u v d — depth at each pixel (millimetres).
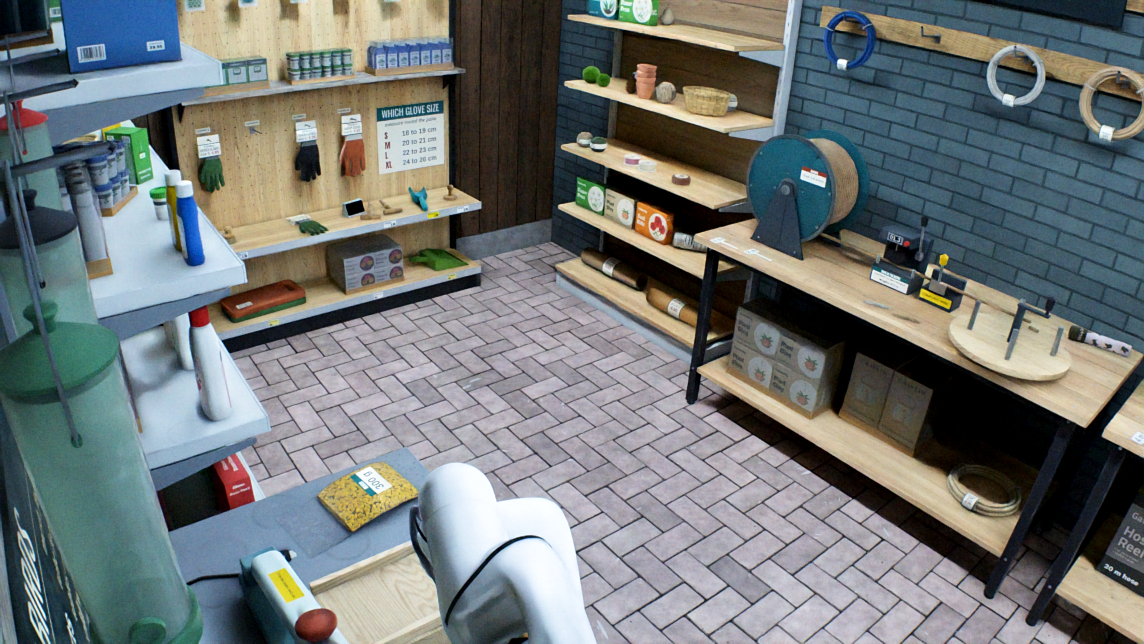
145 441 1440
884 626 2258
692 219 3894
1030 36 2361
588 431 3162
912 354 2840
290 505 1469
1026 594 2359
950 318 2465
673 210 3907
